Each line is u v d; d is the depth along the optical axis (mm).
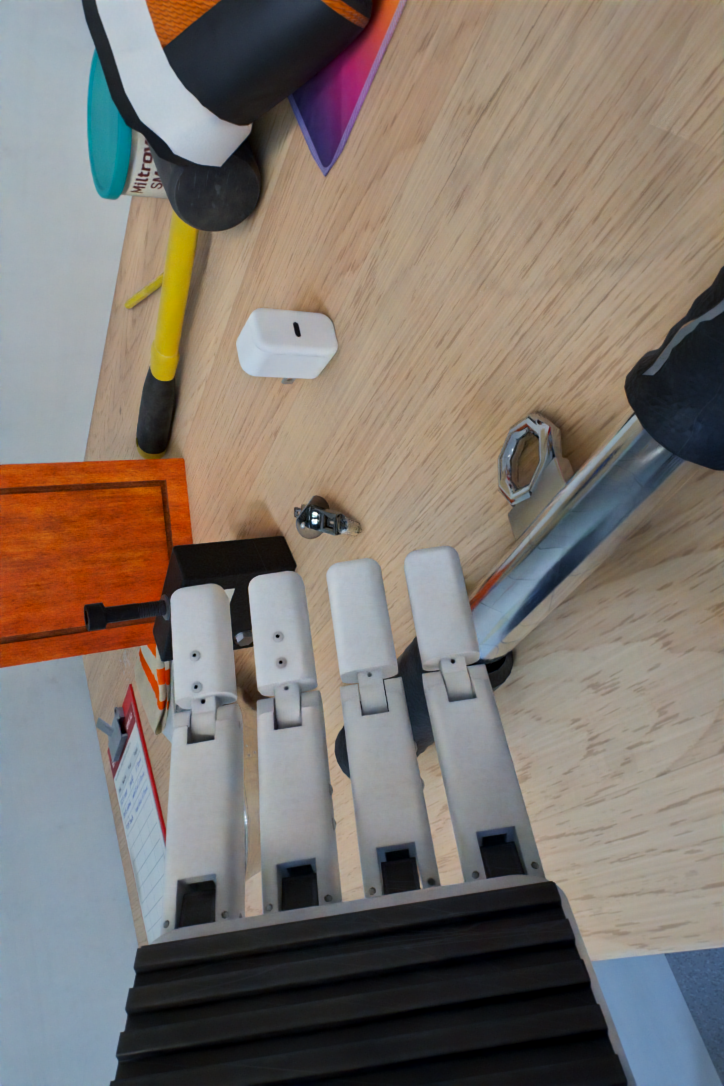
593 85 238
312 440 430
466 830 150
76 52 583
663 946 249
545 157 258
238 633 499
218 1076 108
